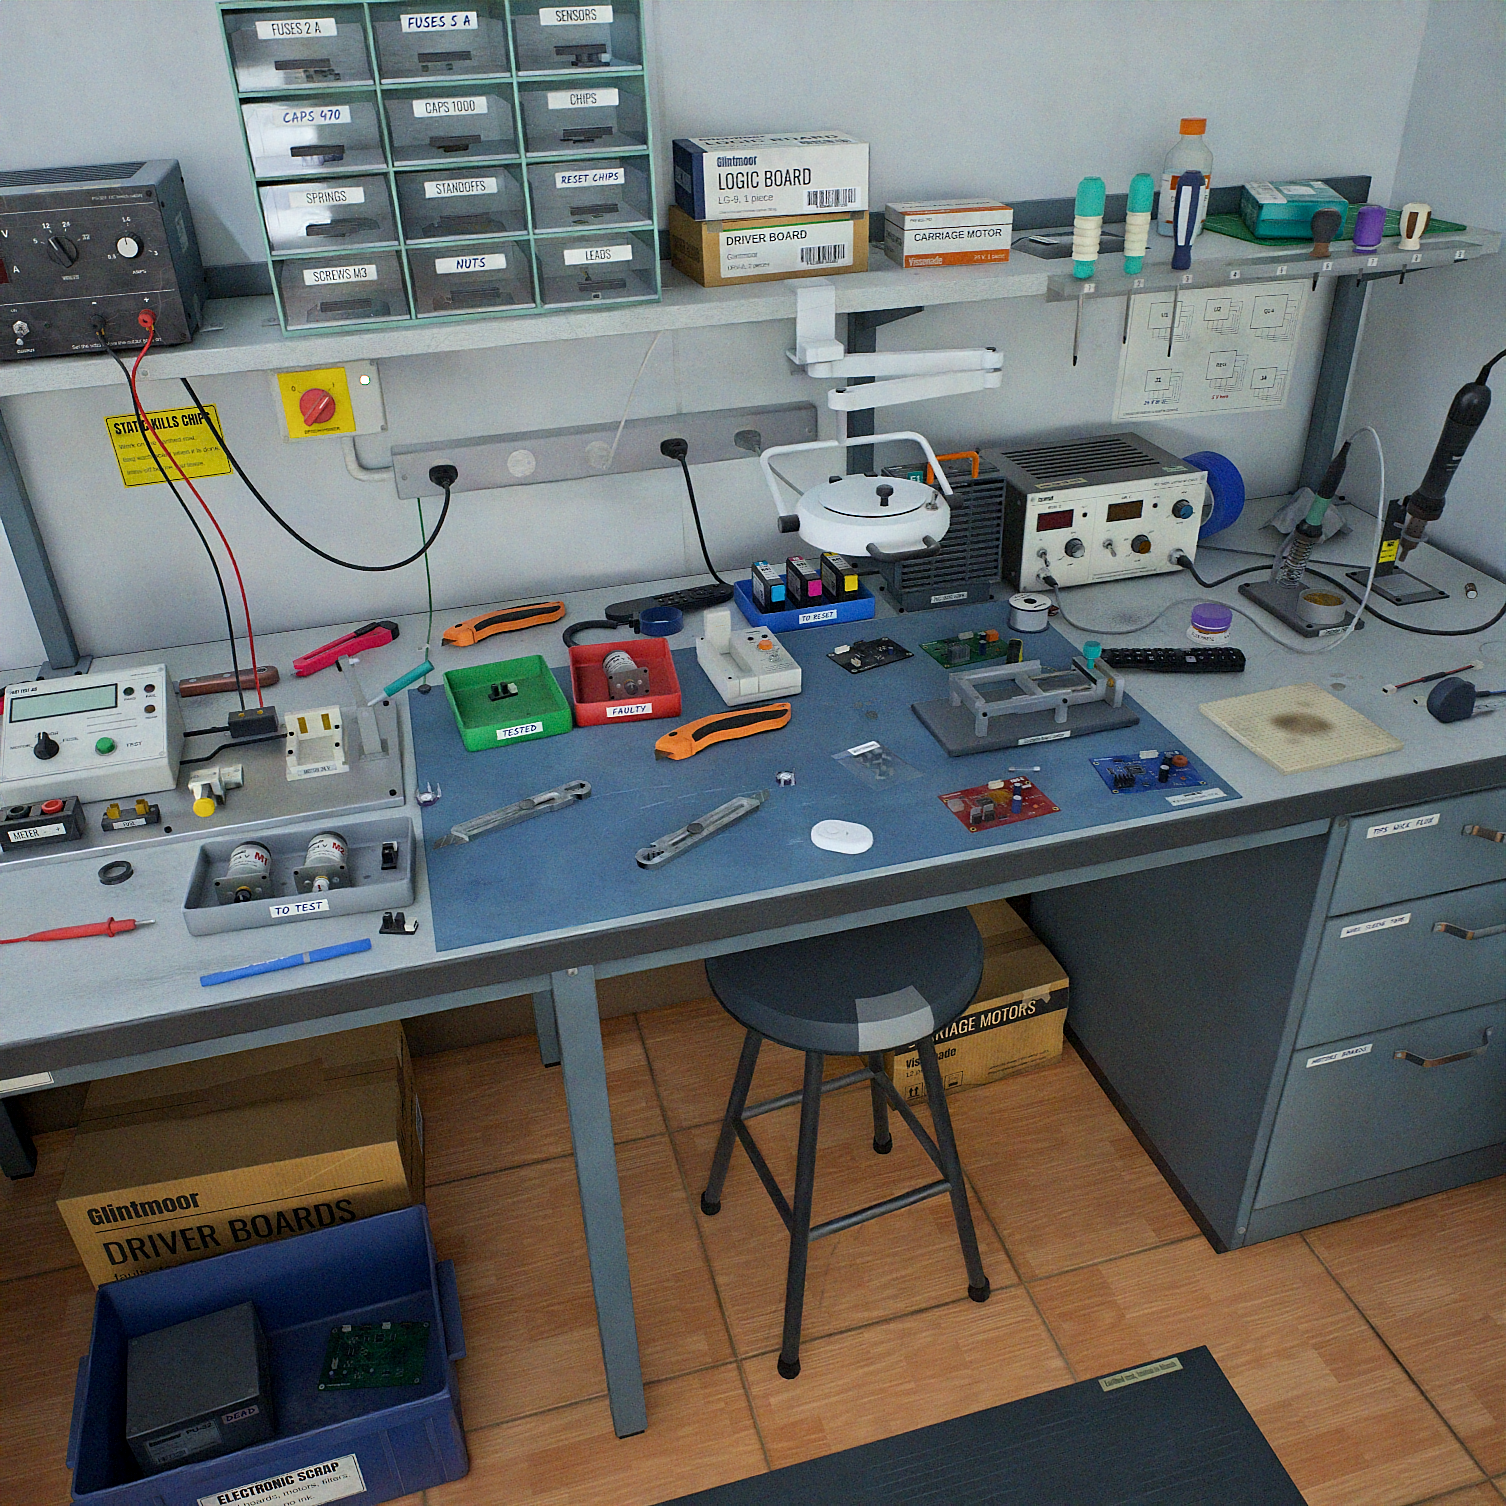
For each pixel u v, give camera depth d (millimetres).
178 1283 1625
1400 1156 1721
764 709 1446
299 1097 1759
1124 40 1657
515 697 1522
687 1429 1590
